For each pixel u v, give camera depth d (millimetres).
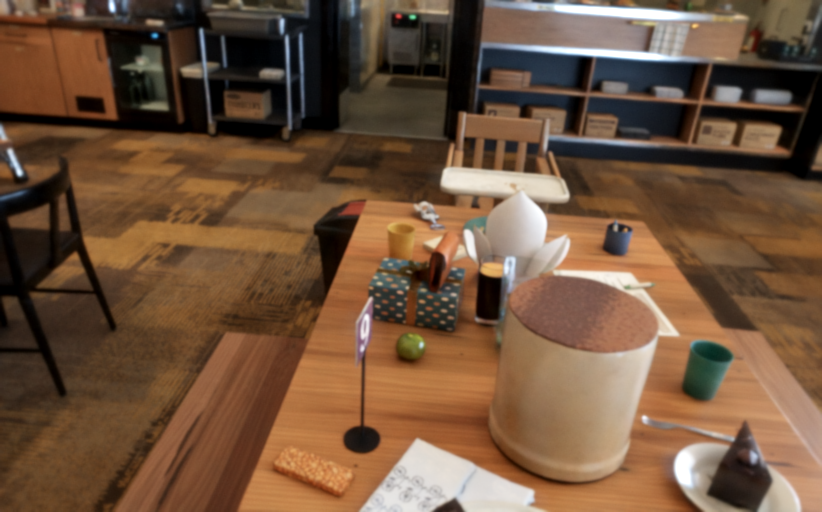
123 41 4836
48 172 4143
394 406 1021
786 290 3148
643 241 1740
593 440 849
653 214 4075
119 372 2219
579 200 4246
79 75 4985
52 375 2036
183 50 5101
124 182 4048
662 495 877
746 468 826
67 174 2034
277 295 2795
